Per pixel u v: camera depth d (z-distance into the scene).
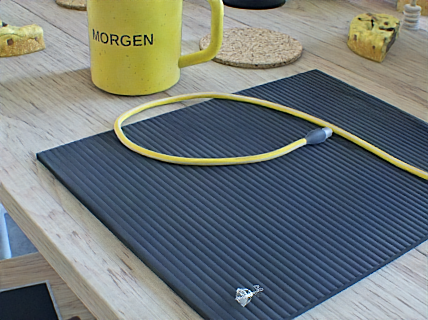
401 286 0.366
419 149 0.494
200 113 0.535
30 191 0.442
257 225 0.408
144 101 0.563
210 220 0.411
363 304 0.354
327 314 0.347
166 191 0.438
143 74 0.560
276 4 0.792
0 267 0.835
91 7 0.546
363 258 0.381
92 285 0.363
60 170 0.457
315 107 0.550
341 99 0.565
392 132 0.516
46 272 0.832
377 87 0.602
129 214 0.414
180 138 0.499
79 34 0.703
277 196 0.435
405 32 0.739
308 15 0.774
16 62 0.636
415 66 0.651
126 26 0.538
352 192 0.441
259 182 0.450
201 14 0.765
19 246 1.625
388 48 0.680
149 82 0.565
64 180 0.446
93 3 0.542
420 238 0.397
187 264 0.374
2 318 0.749
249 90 0.575
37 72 0.614
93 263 0.380
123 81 0.562
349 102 0.560
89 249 0.391
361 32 0.663
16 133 0.511
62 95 0.571
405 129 0.521
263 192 0.439
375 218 0.416
